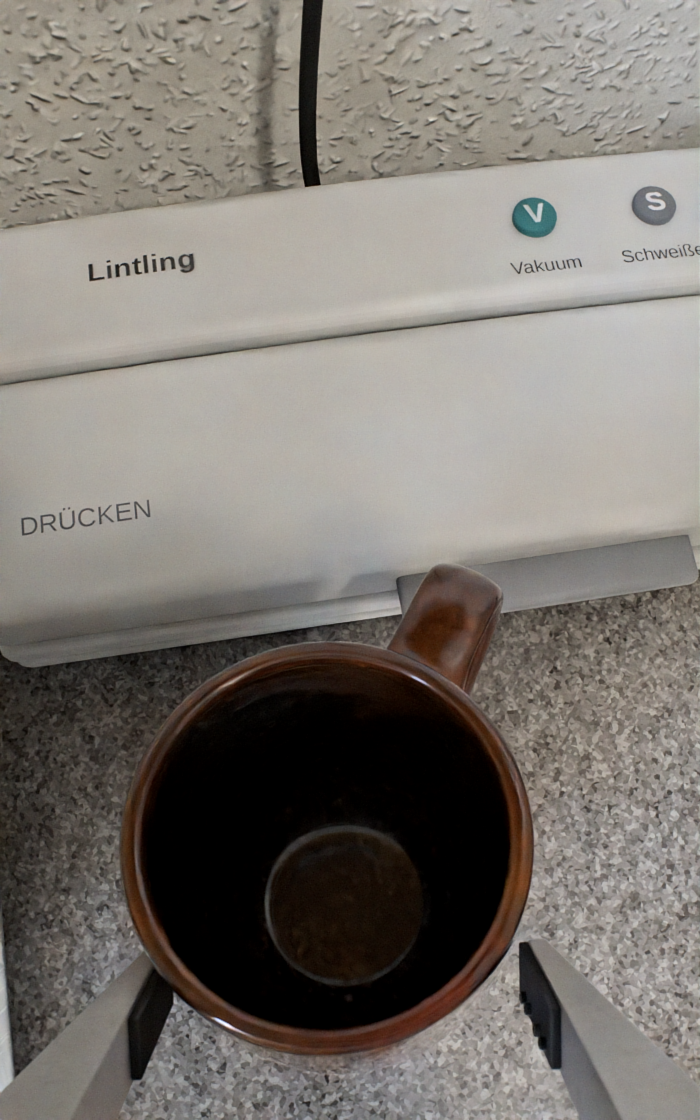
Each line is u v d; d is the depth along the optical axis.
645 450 0.294
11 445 0.295
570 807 0.333
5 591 0.280
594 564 0.297
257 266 0.314
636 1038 0.144
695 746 0.339
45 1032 0.310
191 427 0.296
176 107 0.347
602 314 0.309
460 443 0.295
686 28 0.341
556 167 0.327
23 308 0.310
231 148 0.372
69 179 0.374
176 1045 0.309
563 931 0.320
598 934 0.320
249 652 0.350
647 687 0.346
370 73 0.345
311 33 0.282
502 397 0.299
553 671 0.348
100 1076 0.142
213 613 0.305
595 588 0.295
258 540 0.285
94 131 0.351
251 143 0.371
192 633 0.325
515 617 0.354
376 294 0.311
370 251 0.316
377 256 0.315
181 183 0.387
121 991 0.171
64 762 0.338
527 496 0.289
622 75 0.361
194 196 0.396
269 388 0.300
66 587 0.281
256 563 0.283
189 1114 0.303
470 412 0.298
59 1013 0.312
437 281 0.312
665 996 0.314
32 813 0.333
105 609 0.285
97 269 0.314
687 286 0.317
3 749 0.339
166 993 0.185
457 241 0.317
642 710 0.344
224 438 0.295
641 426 0.296
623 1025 0.149
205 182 0.389
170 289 0.312
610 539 0.293
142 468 0.292
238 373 0.302
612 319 0.308
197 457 0.293
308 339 0.314
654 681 0.347
